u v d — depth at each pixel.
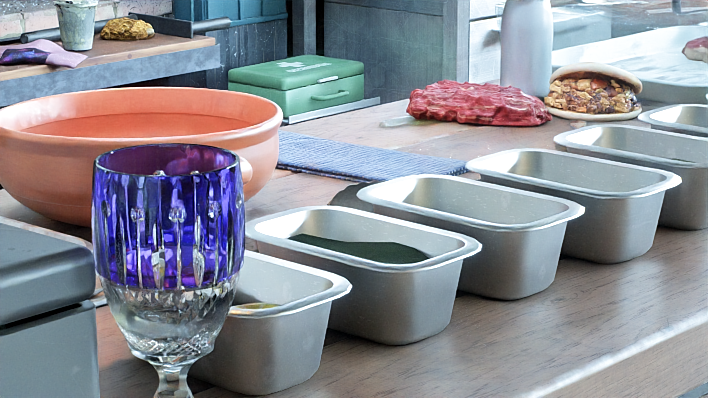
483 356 1.171
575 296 1.301
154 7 3.658
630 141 1.584
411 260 1.214
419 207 1.303
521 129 1.882
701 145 1.534
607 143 1.590
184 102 1.614
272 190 1.615
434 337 1.209
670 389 1.240
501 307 1.275
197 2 3.643
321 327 1.107
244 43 3.736
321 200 1.579
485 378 1.129
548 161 1.486
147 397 1.094
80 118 1.601
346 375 1.134
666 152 1.559
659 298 1.297
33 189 1.413
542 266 1.290
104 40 3.443
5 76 3.105
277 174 1.680
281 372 1.089
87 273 0.941
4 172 1.439
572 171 1.469
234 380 1.089
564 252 1.399
